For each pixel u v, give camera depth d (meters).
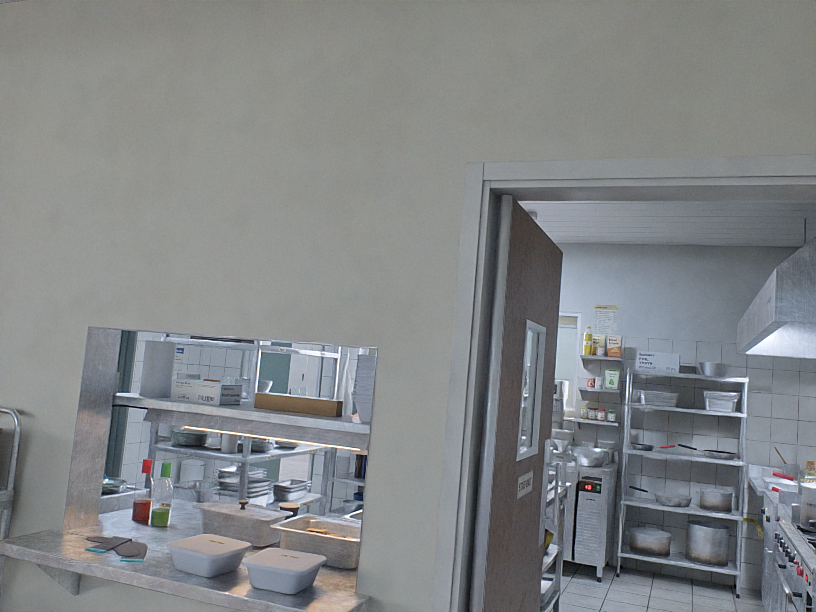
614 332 6.625
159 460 7.569
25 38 2.836
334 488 7.416
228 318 2.356
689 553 5.909
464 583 2.030
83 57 2.716
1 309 2.712
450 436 2.035
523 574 2.535
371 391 2.371
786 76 1.851
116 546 2.337
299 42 2.384
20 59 2.832
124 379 7.138
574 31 2.061
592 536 5.829
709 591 5.818
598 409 6.503
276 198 2.345
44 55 2.789
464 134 2.142
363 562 2.097
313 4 2.383
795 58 1.848
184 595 2.039
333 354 5.526
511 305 2.187
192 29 2.549
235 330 2.341
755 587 5.993
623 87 1.993
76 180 2.656
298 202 2.314
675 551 6.236
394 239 2.182
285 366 8.792
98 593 2.409
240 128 2.427
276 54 2.411
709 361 6.317
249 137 2.410
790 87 1.844
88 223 2.612
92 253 2.589
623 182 1.957
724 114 1.893
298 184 2.322
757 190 1.889
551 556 4.545
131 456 7.184
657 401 6.109
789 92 1.844
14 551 2.272
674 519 6.268
